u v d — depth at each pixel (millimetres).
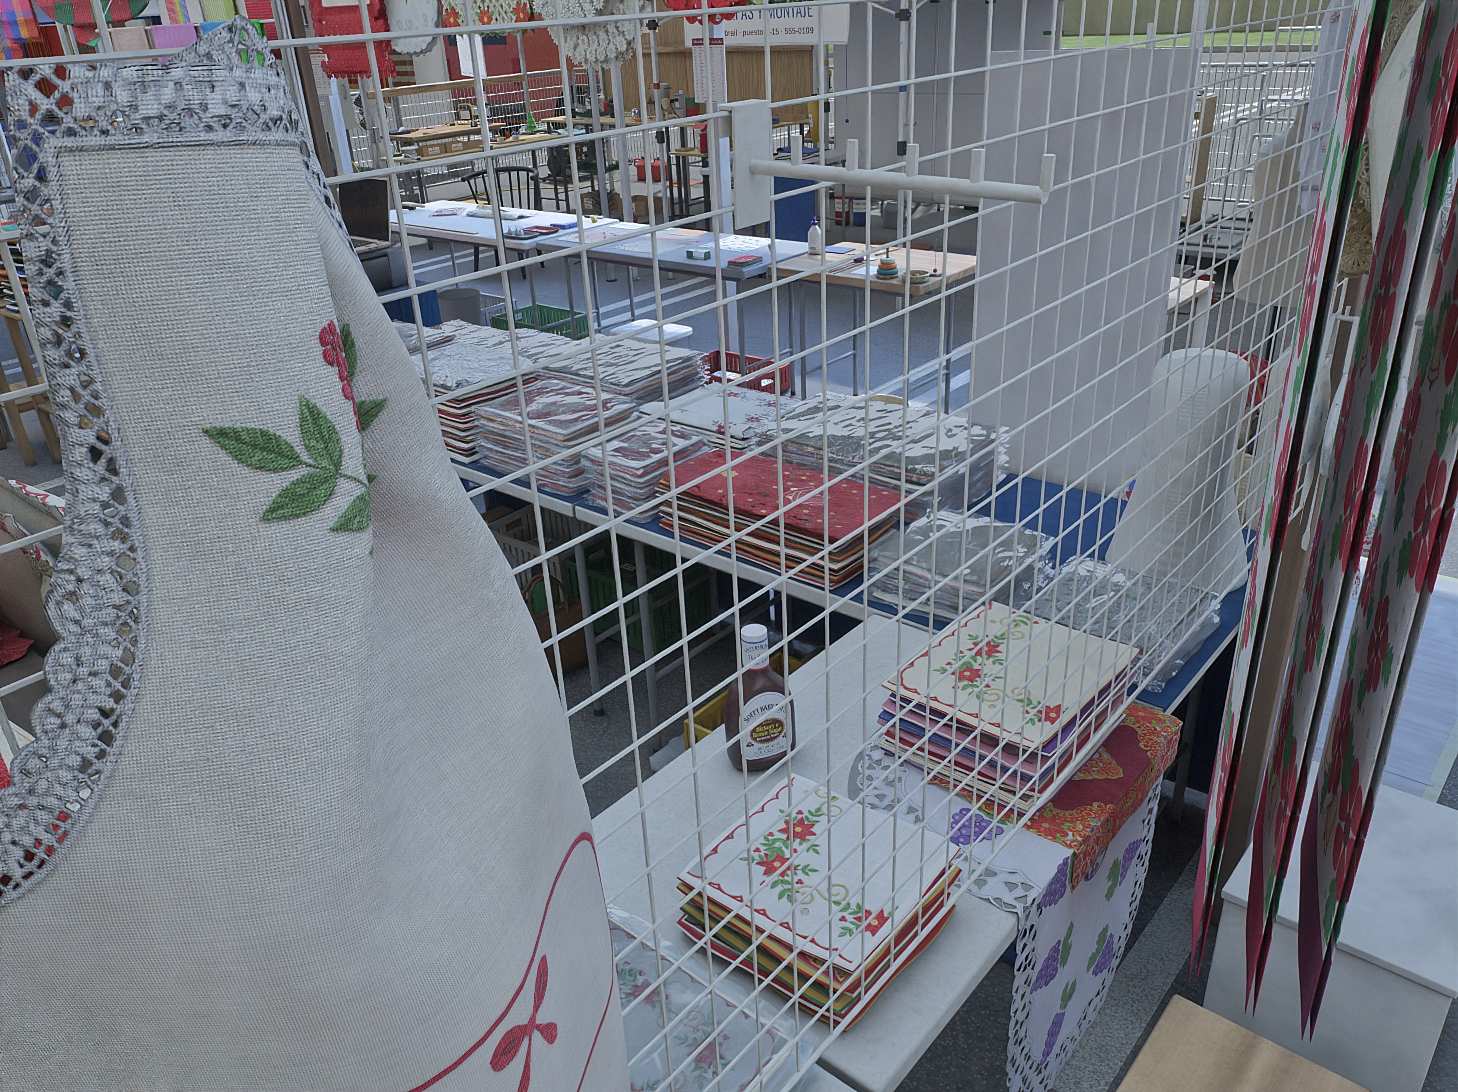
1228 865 2314
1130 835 1780
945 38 8201
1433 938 1773
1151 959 2322
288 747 365
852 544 2294
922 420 2734
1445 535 1074
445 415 3000
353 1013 396
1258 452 2013
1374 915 1822
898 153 6539
